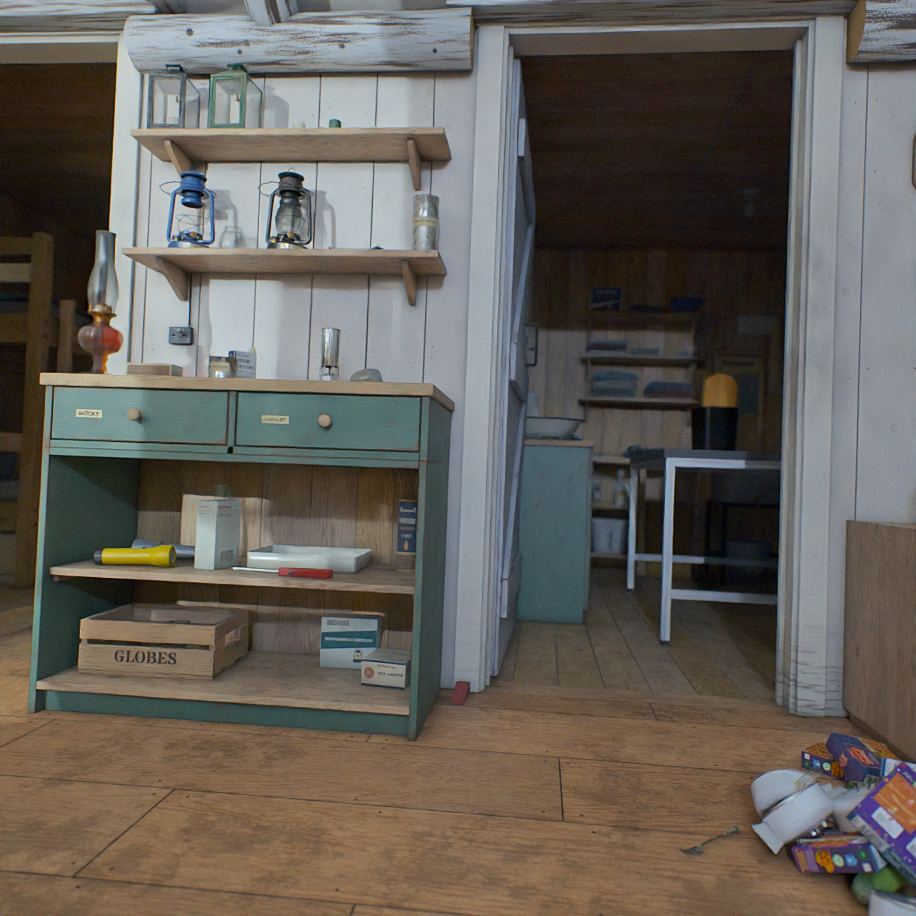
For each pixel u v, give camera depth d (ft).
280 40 7.262
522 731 6.201
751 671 8.501
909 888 4.017
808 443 7.011
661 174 13.642
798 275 7.194
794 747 6.090
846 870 3.952
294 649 7.461
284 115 7.686
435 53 7.182
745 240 17.154
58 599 6.454
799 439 7.070
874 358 7.027
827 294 7.034
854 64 7.125
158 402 6.177
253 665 6.940
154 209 7.802
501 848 4.253
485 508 7.304
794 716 6.908
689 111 11.300
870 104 7.102
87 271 18.840
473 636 7.274
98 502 6.983
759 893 3.901
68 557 6.569
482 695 7.163
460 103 7.504
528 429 11.503
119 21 7.664
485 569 7.334
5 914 3.486
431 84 7.542
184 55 7.439
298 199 7.293
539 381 18.142
